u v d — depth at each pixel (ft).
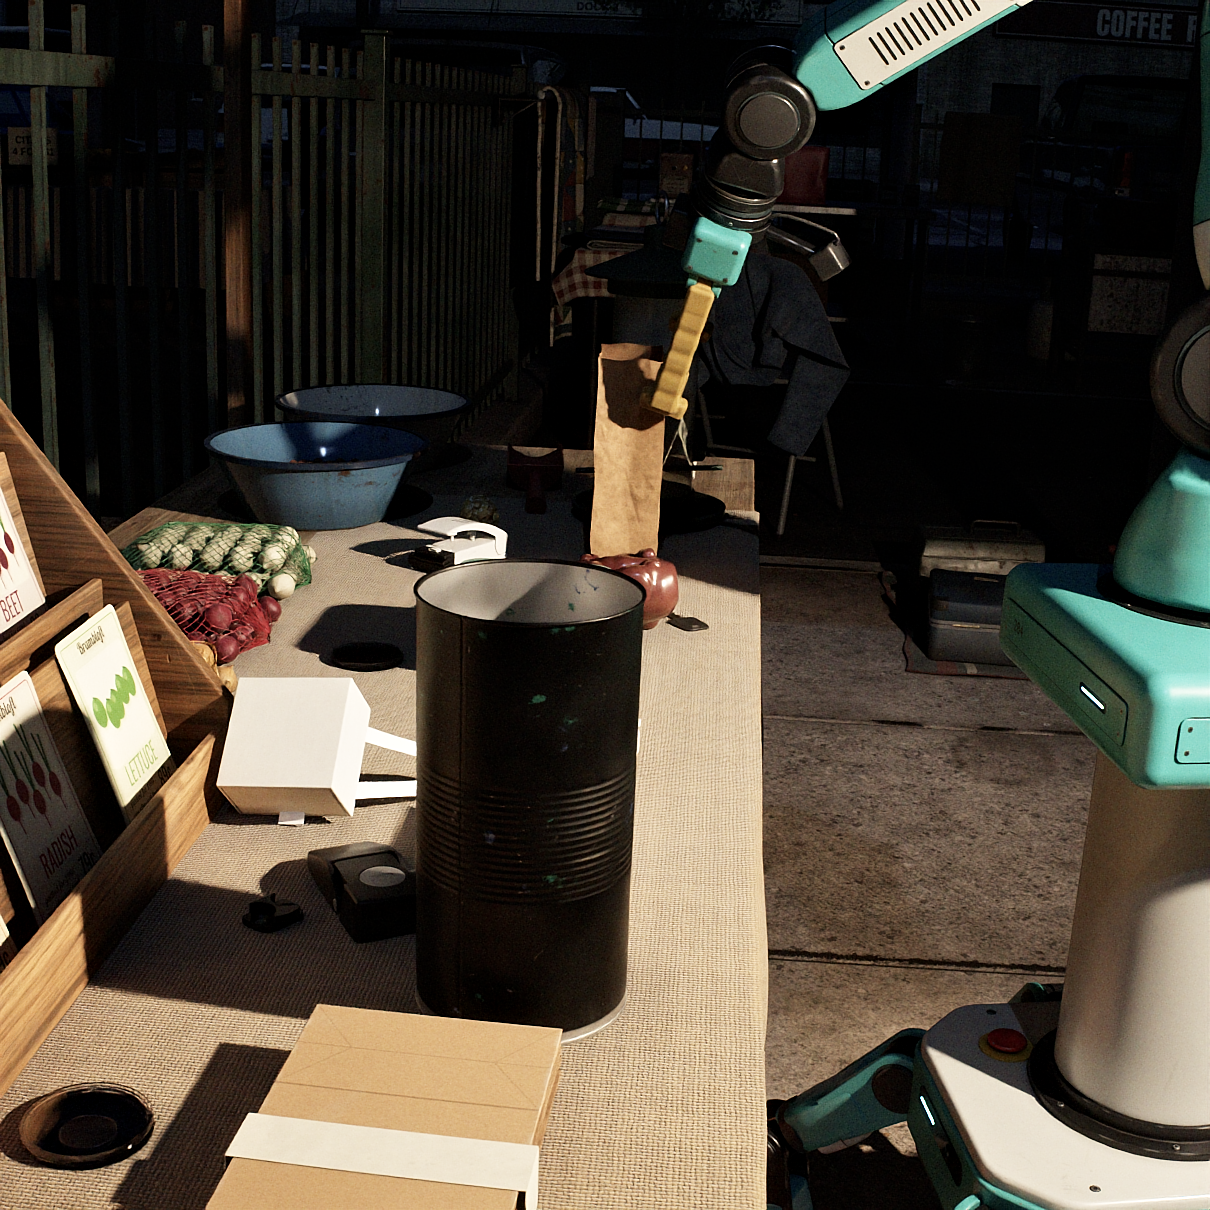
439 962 2.373
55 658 2.737
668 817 3.176
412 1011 2.447
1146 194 24.896
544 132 17.799
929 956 7.755
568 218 18.314
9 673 2.669
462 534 5.207
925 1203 5.917
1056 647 3.792
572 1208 2.010
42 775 2.568
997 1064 4.394
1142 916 3.925
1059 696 3.781
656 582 4.183
